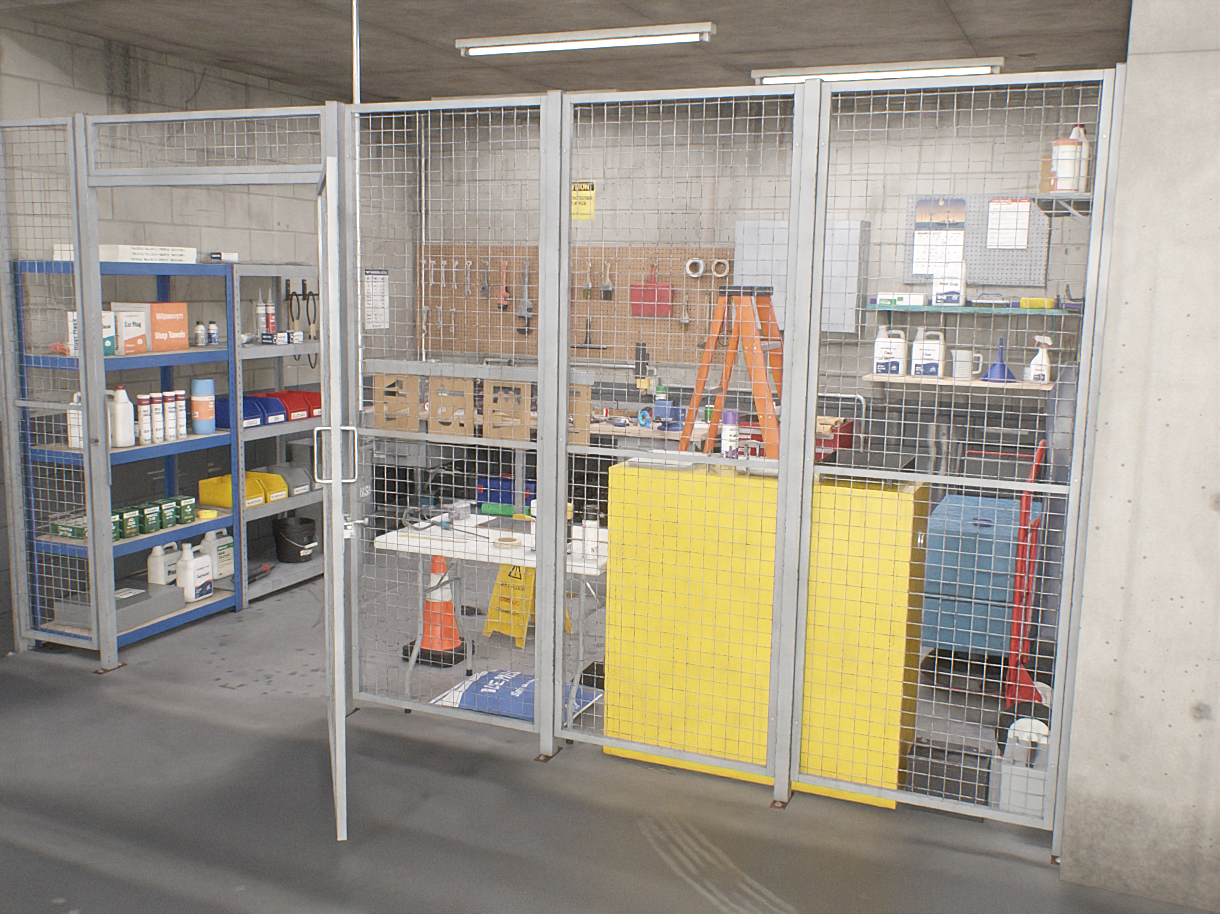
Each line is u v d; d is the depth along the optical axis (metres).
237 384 6.117
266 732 4.643
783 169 7.257
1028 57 5.741
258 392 6.974
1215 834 3.424
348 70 6.483
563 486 4.289
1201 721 3.399
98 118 4.922
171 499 5.901
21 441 5.372
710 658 4.231
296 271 6.492
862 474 3.858
